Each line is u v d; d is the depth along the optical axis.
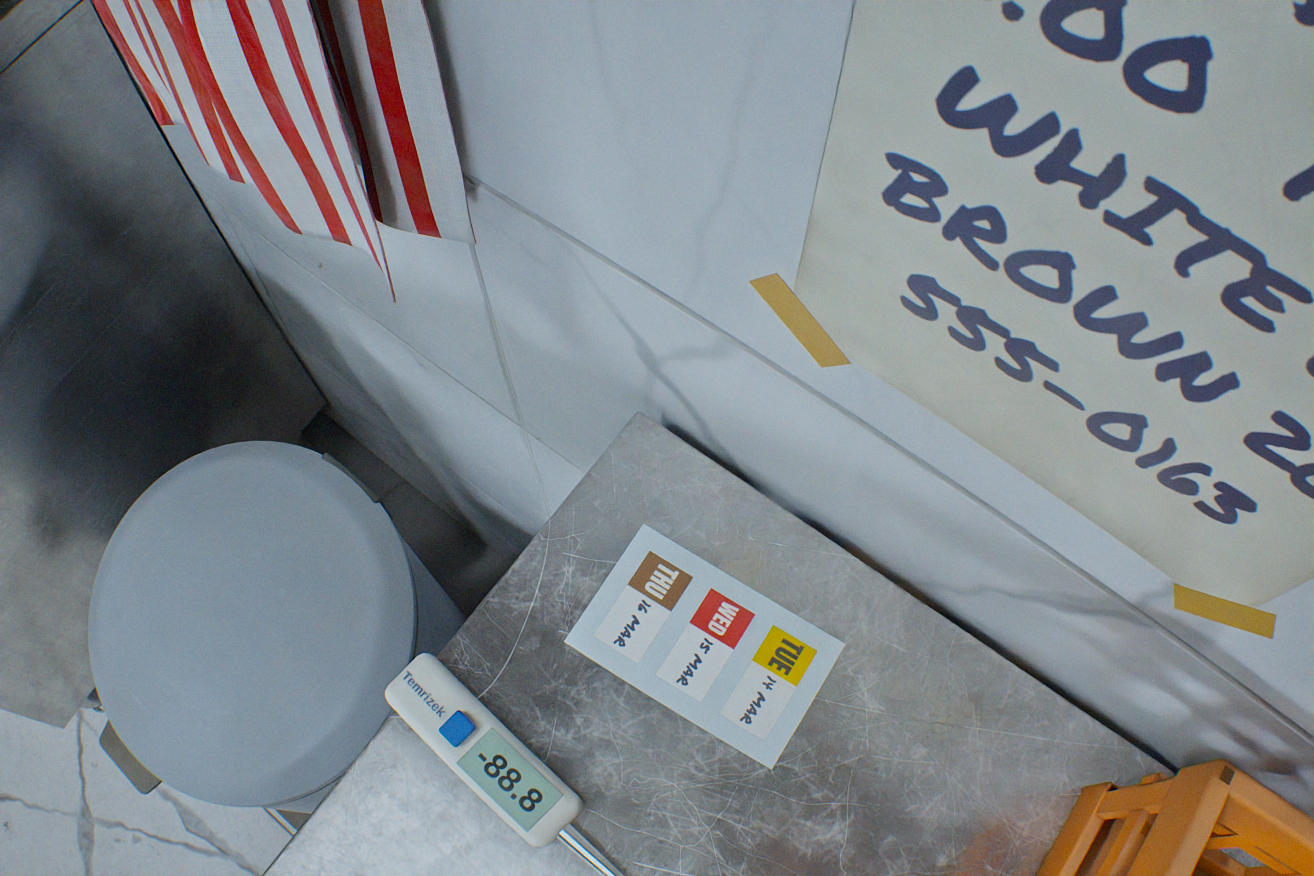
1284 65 0.142
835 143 0.255
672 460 0.475
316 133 0.331
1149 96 0.173
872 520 0.436
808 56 0.236
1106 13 0.165
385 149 0.368
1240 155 0.166
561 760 0.412
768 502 0.465
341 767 0.659
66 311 0.743
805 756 0.412
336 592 0.696
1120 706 0.412
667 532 0.459
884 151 0.245
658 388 0.478
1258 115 0.156
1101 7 0.164
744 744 0.414
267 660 0.664
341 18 0.305
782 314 0.345
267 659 0.664
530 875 0.388
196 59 0.309
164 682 0.656
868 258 0.287
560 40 0.298
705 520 0.461
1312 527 0.230
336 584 0.699
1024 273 0.245
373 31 0.305
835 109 0.244
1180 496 0.267
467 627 0.438
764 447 0.451
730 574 0.450
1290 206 0.165
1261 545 0.253
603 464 0.474
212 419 1.037
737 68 0.257
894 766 0.410
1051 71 0.187
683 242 0.353
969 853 0.390
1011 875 0.384
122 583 0.695
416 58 0.312
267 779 0.641
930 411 0.331
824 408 0.383
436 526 1.297
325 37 0.334
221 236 0.904
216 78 0.315
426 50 0.307
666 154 0.314
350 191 0.355
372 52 0.315
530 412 0.655
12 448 0.756
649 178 0.333
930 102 0.220
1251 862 0.376
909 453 0.366
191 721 0.647
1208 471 0.249
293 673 0.665
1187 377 0.228
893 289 0.291
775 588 0.447
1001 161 0.219
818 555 0.454
